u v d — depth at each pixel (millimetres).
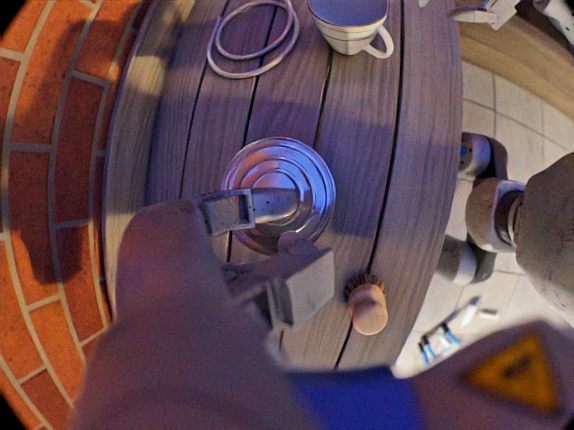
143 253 57
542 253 152
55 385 155
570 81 427
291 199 154
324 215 182
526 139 807
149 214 79
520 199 219
